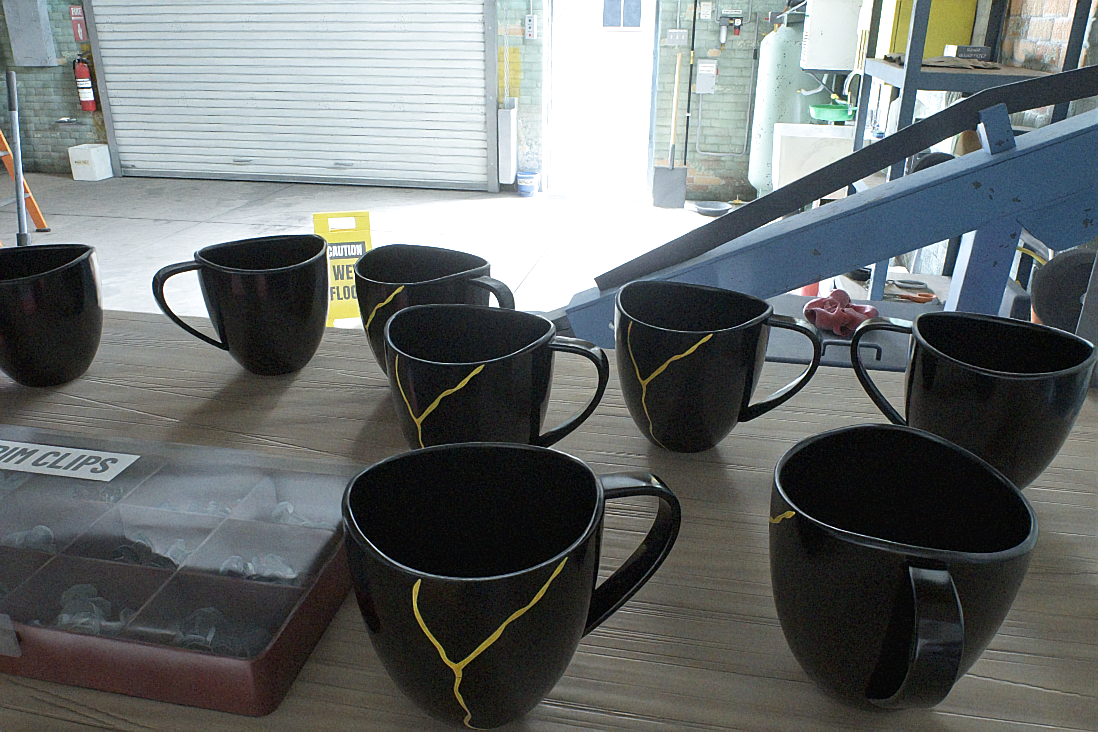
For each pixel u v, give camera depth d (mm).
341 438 452
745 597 332
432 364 354
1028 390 349
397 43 6971
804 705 279
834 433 294
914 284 3062
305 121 7392
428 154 7305
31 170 8195
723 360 396
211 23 7214
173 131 7685
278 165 7617
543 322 403
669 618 320
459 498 296
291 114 7391
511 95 7024
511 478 293
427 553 296
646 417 425
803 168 4606
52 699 277
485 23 6745
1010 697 282
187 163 7781
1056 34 2351
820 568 245
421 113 7170
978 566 226
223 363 546
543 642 238
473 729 263
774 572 272
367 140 7352
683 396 405
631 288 445
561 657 250
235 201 6911
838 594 243
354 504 255
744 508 391
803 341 1917
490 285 454
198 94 7484
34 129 8010
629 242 5758
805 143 4545
